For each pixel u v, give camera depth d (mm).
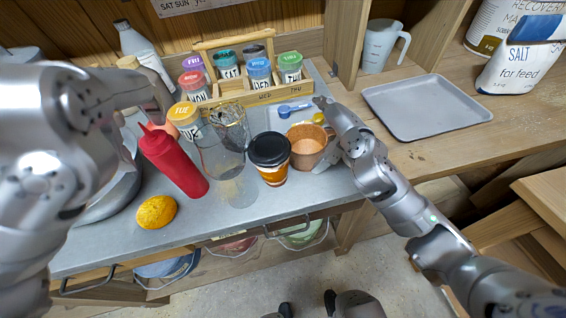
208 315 1023
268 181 428
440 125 523
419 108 567
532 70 504
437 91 604
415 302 987
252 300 1046
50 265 392
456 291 206
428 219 265
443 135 505
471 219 1196
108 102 176
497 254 660
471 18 813
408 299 996
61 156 140
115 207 409
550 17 436
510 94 573
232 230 426
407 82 622
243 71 678
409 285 1030
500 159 474
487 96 576
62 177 139
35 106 122
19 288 169
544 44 481
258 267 951
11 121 121
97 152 159
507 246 671
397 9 699
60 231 161
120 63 494
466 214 1107
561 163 728
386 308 982
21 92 120
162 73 632
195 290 1093
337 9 581
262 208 427
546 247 495
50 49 603
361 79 675
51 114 127
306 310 1003
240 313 1018
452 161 459
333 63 691
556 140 470
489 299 162
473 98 576
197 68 620
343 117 360
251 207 430
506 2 585
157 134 336
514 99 560
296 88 618
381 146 312
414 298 996
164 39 650
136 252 400
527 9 563
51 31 574
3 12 524
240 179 474
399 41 754
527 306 128
